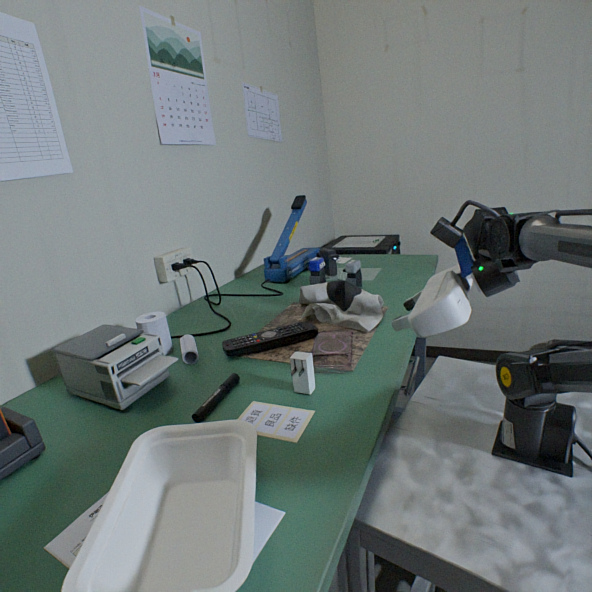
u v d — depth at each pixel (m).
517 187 1.801
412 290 0.998
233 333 0.848
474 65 1.706
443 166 1.926
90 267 0.804
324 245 2.152
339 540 0.330
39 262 0.693
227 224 1.289
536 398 0.439
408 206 2.073
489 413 0.567
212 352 0.762
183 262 1.034
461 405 0.599
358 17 1.850
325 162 2.136
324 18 1.921
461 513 0.401
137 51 0.882
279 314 0.929
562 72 1.567
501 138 1.762
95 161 0.800
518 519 0.382
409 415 0.594
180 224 1.074
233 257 1.329
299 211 1.314
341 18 1.886
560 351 0.440
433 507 0.416
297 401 0.564
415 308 0.537
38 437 0.469
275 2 1.527
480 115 1.769
